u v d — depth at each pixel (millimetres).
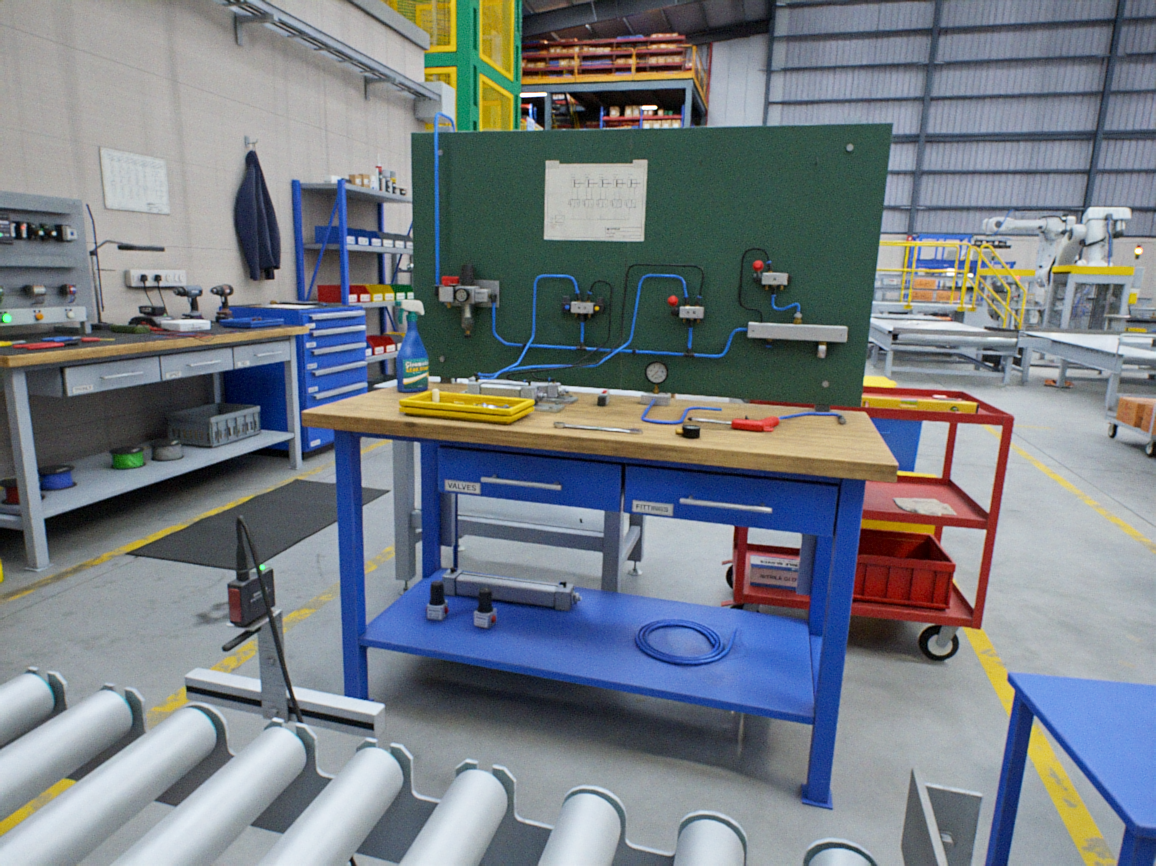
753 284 2048
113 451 3574
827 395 2054
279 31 4857
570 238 2158
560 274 2188
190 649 2369
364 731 773
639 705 2137
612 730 2016
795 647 2041
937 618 2360
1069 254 14375
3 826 1614
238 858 1546
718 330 2098
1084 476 4886
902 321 11996
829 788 1742
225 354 3817
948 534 3675
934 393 2692
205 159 4416
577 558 3219
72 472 3486
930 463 5109
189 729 657
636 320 2155
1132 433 6391
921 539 2700
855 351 2012
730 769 1872
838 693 1690
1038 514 4042
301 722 728
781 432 1776
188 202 4319
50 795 1710
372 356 5721
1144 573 3250
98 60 3692
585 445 1671
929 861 451
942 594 2449
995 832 1209
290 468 4481
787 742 1988
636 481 1718
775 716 1747
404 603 2234
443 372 2351
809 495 1619
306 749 665
